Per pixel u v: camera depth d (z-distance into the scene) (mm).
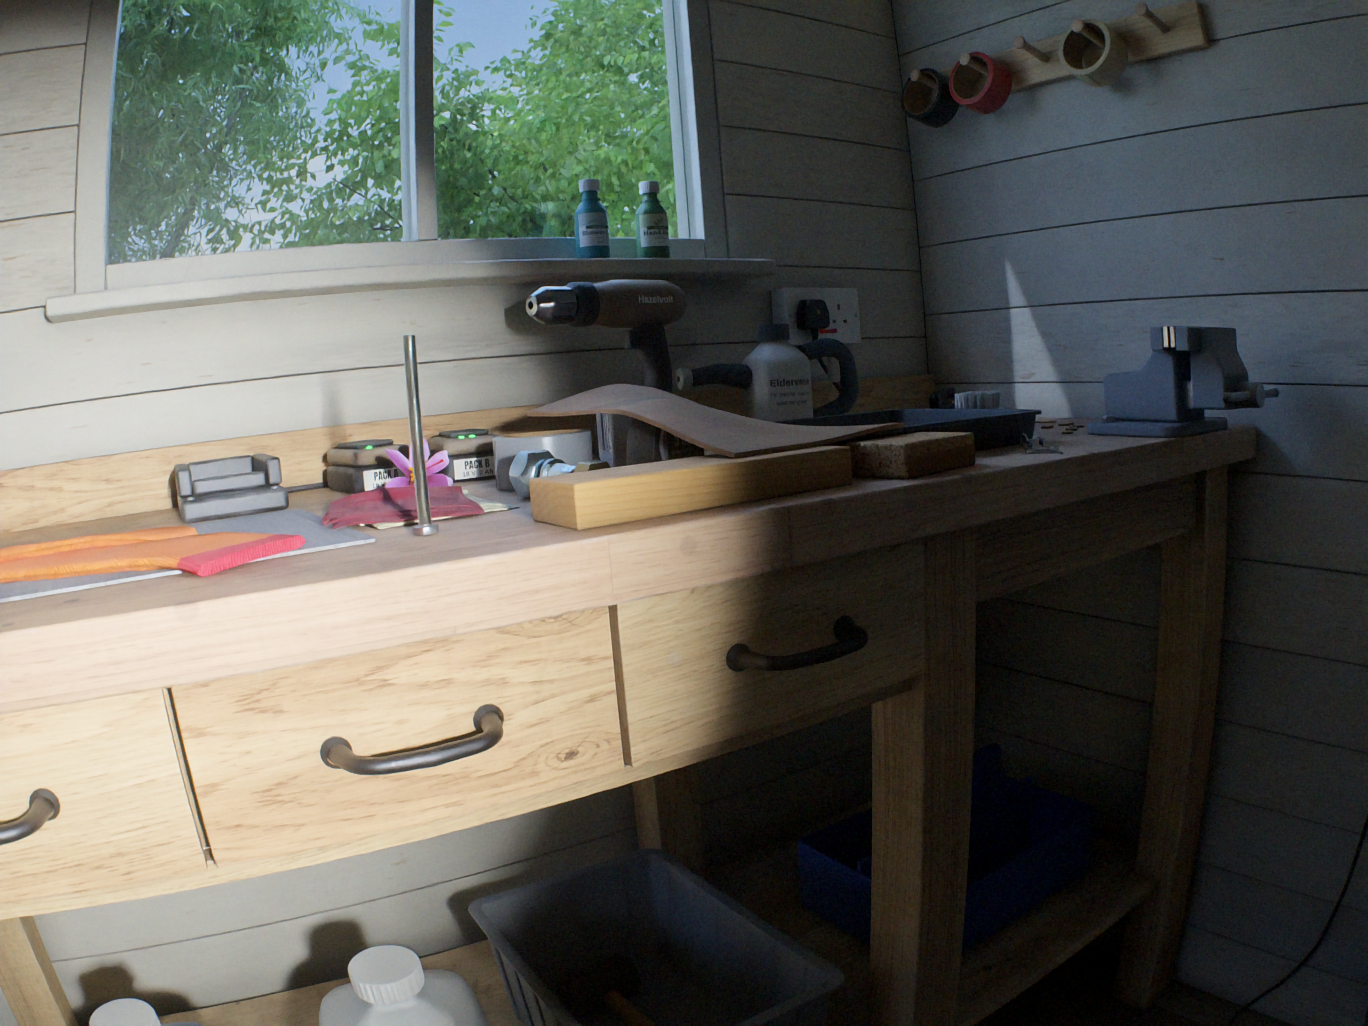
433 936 1168
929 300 1553
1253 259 1036
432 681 548
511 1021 998
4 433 837
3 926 768
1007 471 772
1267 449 1064
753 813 1451
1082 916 1108
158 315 931
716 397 1328
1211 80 1024
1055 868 1162
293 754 502
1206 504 1062
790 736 1478
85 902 444
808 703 710
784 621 690
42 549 554
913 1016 839
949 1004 869
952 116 1386
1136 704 1289
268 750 494
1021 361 1407
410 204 1115
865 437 817
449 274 1054
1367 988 919
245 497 813
